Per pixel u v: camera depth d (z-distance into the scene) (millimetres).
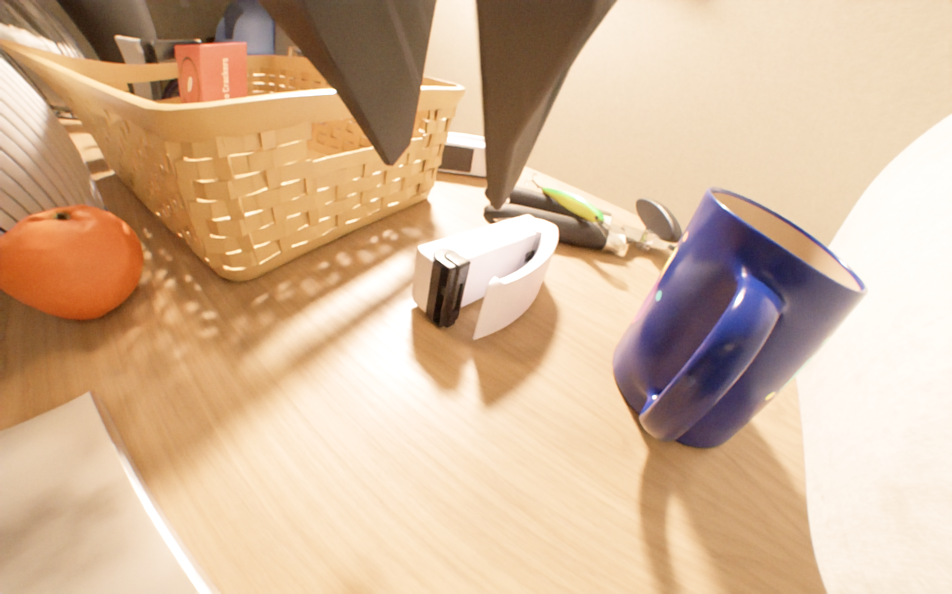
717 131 673
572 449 136
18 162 119
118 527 66
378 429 127
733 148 666
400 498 108
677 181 779
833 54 459
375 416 131
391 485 111
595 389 164
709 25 572
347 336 160
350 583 83
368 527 98
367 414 131
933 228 336
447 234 258
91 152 280
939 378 253
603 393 163
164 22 1931
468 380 155
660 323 141
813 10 452
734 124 642
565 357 178
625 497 121
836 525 262
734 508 120
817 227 603
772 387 114
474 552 98
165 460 93
